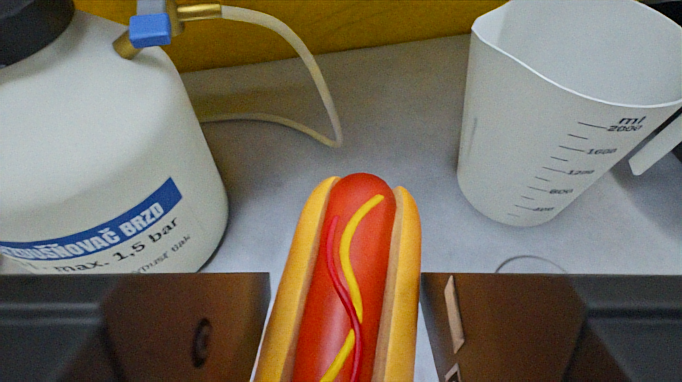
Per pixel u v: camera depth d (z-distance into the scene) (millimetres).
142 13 198
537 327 52
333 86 522
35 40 199
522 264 384
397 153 459
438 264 380
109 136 225
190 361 65
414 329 118
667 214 424
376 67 548
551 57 384
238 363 93
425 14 580
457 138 476
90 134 220
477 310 76
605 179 448
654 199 434
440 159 456
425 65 554
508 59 279
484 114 331
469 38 595
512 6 323
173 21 232
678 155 465
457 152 463
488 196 389
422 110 502
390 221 131
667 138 367
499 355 65
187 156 286
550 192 345
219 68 534
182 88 282
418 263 125
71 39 222
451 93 522
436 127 486
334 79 530
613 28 344
